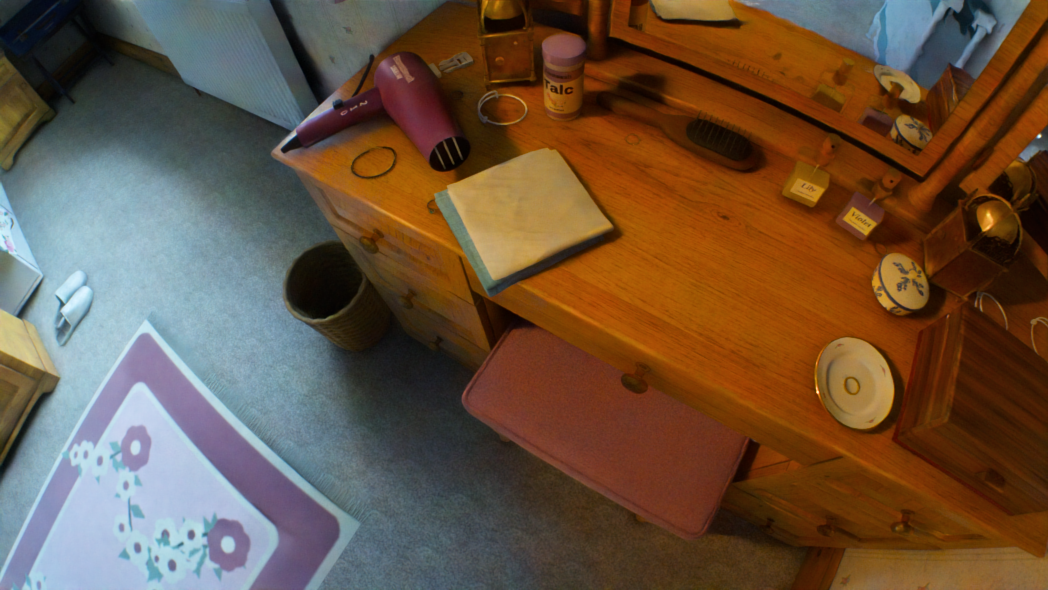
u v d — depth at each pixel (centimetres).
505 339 80.2
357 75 68.6
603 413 72.9
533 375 75.0
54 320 133.4
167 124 181.8
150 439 114.5
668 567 99.0
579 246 51.7
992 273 40.3
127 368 125.3
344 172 58.9
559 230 51.6
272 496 108.2
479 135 60.6
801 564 96.1
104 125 190.0
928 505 41.2
